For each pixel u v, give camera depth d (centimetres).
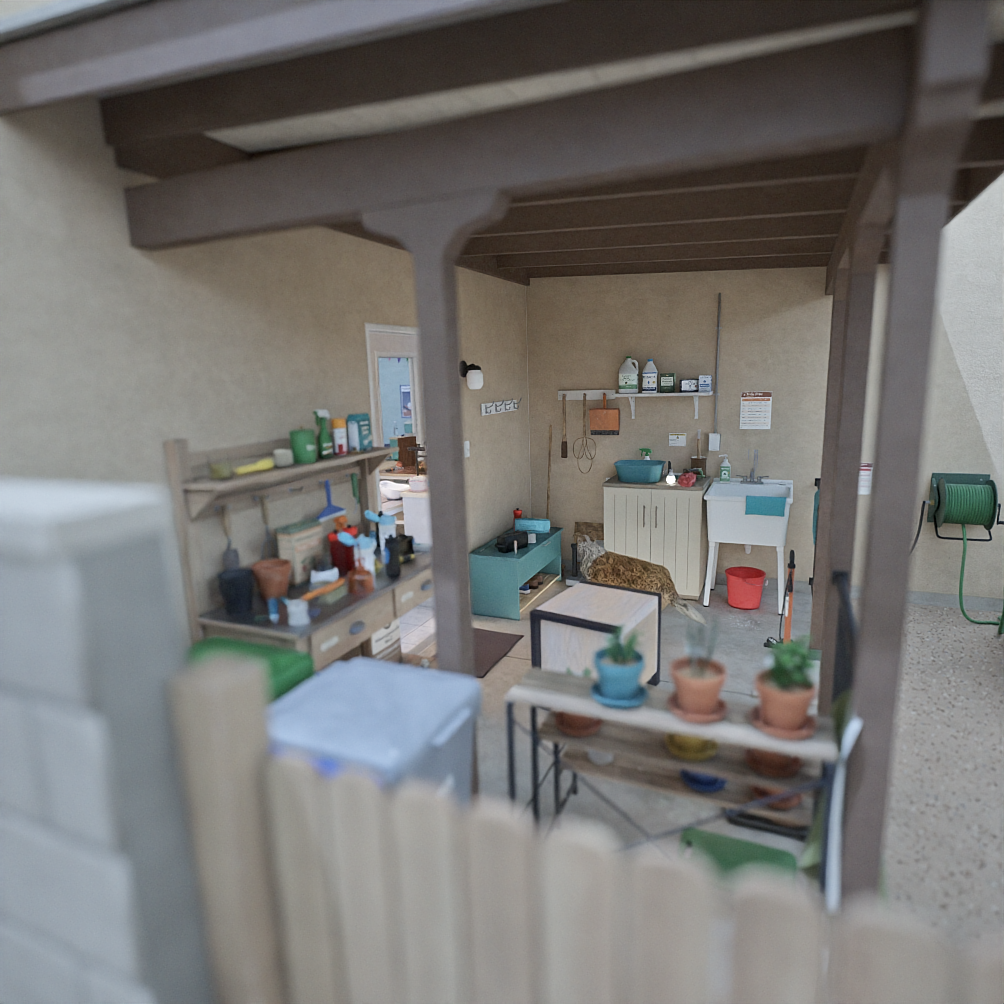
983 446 439.0
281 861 94.1
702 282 489.5
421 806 81.0
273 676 197.6
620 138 152.0
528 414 567.1
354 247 333.3
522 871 76.6
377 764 152.9
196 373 249.0
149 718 86.2
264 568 270.4
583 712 190.6
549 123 157.9
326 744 160.0
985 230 415.7
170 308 237.2
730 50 171.4
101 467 216.5
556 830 73.6
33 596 78.2
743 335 485.4
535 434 568.7
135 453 227.5
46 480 200.6
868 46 130.0
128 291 222.0
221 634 247.2
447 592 197.4
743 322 483.6
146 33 155.3
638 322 514.3
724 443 506.2
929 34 110.1
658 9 140.0
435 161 171.5
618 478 506.5
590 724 225.1
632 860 71.1
